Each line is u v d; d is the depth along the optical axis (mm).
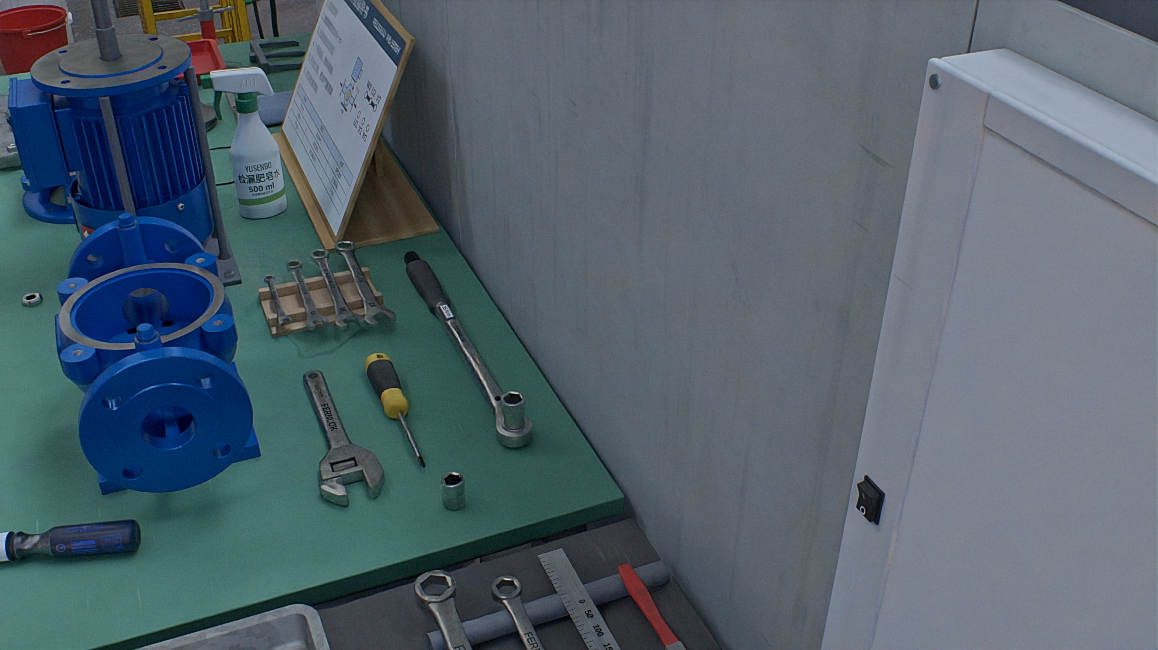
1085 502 511
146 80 1360
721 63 833
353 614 1023
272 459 1233
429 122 1686
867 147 688
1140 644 496
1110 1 499
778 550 918
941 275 570
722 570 1032
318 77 1808
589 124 1099
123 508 1164
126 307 1291
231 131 1969
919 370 604
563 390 1359
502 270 1492
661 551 1168
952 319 574
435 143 1679
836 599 742
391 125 1938
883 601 694
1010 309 531
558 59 1138
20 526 1138
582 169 1142
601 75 1045
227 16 4239
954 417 589
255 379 1357
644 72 958
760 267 845
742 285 878
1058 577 539
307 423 1287
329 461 1208
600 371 1222
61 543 1085
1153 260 446
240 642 962
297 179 1793
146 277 1239
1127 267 459
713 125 865
